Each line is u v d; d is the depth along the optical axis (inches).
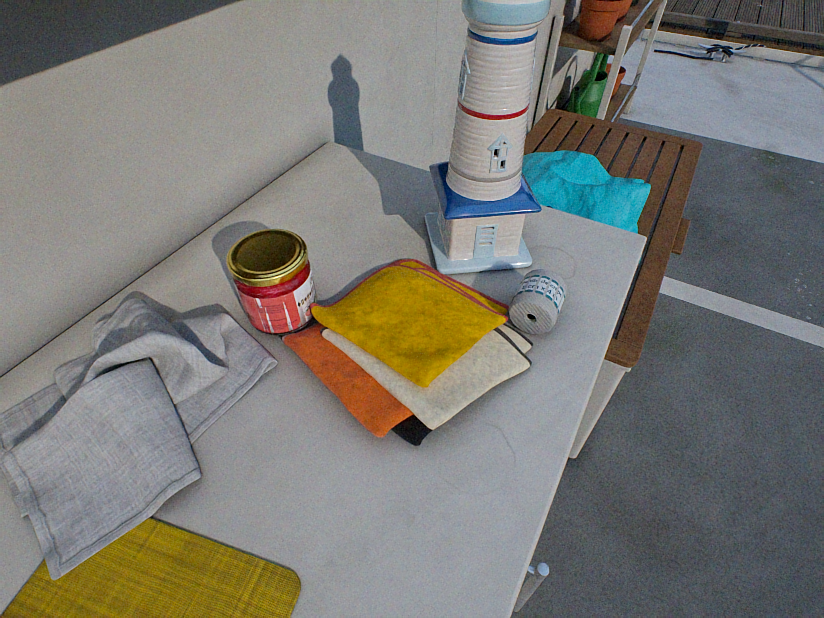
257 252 16.45
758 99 99.33
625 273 20.41
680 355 53.71
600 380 35.64
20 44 14.04
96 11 15.44
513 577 12.46
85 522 13.29
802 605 37.08
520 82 15.63
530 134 55.06
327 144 28.01
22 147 15.03
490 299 19.07
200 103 20.04
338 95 27.89
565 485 43.55
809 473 44.33
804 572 38.66
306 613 11.91
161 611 11.88
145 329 15.66
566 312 18.87
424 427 14.81
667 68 110.71
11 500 13.82
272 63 22.66
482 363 16.15
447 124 43.04
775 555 39.53
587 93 73.10
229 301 19.28
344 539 13.09
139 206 19.31
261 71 22.26
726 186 77.05
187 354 15.25
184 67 18.82
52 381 16.64
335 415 15.72
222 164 22.24
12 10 13.60
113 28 16.07
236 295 19.51
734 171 80.15
